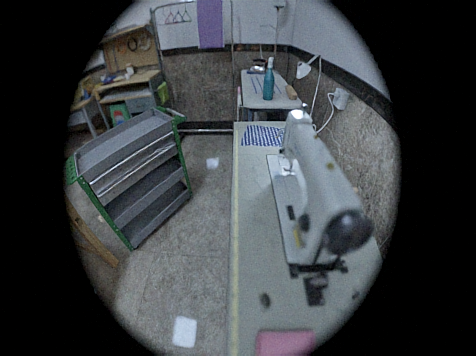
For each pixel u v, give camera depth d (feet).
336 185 1.097
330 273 1.373
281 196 2.039
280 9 5.074
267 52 5.921
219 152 7.090
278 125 3.374
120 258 3.885
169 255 4.005
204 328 2.927
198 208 5.030
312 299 1.230
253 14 5.235
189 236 4.380
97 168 2.574
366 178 2.253
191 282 3.562
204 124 7.815
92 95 5.724
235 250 1.584
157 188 3.897
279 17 5.235
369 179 2.184
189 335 2.827
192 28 5.545
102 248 3.268
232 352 1.018
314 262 1.381
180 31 5.597
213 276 3.658
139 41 5.470
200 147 7.401
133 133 3.596
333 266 1.458
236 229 1.744
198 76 6.539
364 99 2.193
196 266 3.821
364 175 2.300
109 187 2.843
